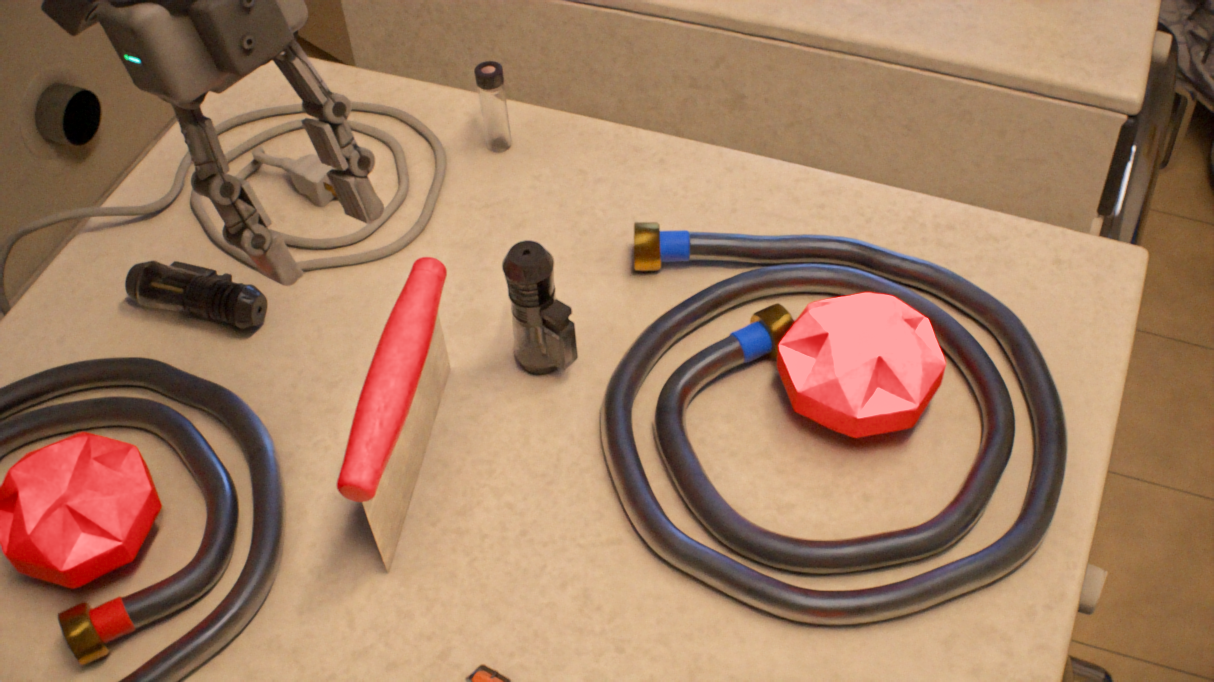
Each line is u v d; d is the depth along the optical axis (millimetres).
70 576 705
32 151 2139
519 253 761
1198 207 2289
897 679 684
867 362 740
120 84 2309
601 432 788
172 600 713
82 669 707
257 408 823
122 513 713
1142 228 1293
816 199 920
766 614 714
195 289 855
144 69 564
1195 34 2169
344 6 1236
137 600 707
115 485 716
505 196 937
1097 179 1053
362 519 766
